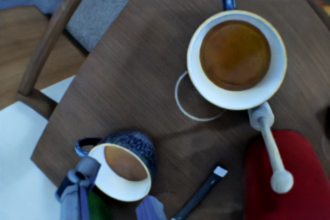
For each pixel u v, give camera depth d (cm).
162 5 18.6
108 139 19.2
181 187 25.3
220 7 17.5
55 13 22.2
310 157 15.3
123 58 21.2
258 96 15.0
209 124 21.6
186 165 24.0
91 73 22.7
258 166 17.0
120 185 22.3
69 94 24.3
